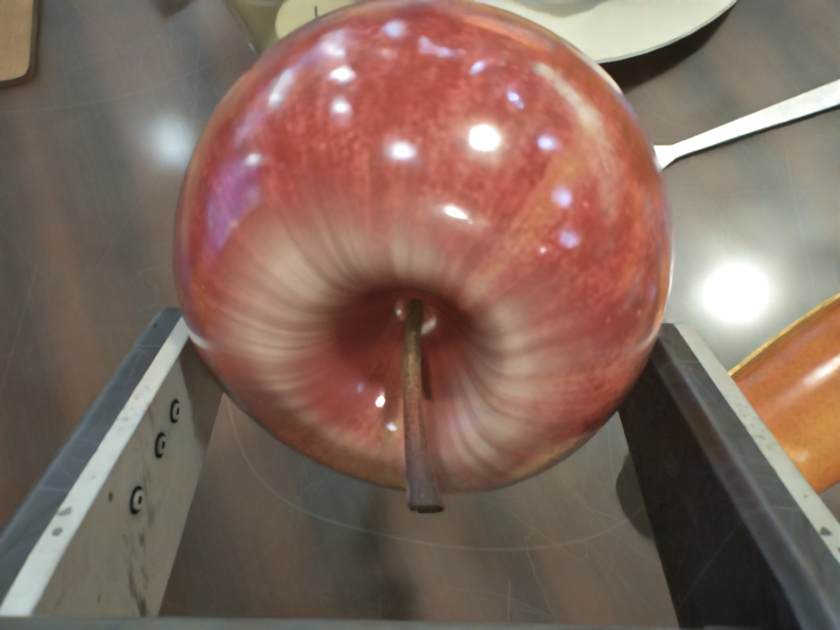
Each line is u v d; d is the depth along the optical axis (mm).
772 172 259
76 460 75
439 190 67
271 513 237
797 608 63
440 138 67
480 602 220
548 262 69
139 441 81
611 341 77
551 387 77
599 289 73
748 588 72
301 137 71
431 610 221
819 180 256
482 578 223
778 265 247
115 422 80
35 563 63
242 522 237
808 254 247
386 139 67
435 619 220
